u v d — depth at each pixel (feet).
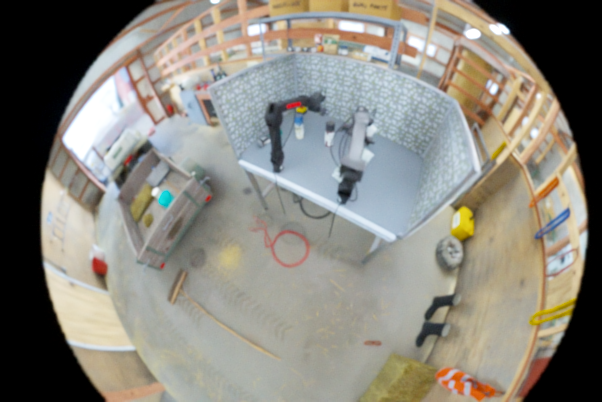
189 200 4.269
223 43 3.953
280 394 3.449
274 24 11.199
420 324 4.354
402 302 4.728
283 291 4.952
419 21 1.310
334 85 3.419
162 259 3.924
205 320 4.406
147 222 4.326
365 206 3.140
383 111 3.414
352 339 4.314
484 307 2.753
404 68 11.095
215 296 4.787
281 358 4.049
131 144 4.814
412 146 3.761
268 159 3.651
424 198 2.627
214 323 4.395
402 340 4.181
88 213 5.074
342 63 2.754
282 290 4.965
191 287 4.849
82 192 4.112
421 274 5.083
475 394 0.865
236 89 2.493
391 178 3.441
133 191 4.910
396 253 5.425
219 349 4.017
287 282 5.071
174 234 4.143
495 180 3.668
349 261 5.343
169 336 3.918
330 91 3.637
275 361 3.995
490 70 2.318
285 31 3.185
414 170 3.578
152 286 4.679
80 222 3.496
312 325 4.525
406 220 3.023
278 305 4.769
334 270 5.229
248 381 3.595
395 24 1.383
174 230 4.092
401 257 5.362
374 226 2.983
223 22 2.709
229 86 2.307
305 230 5.783
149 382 2.166
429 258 5.309
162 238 3.721
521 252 2.045
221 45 4.071
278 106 2.196
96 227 5.739
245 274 5.144
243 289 4.939
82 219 3.880
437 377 2.373
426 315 4.363
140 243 3.724
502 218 3.322
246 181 6.676
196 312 4.489
